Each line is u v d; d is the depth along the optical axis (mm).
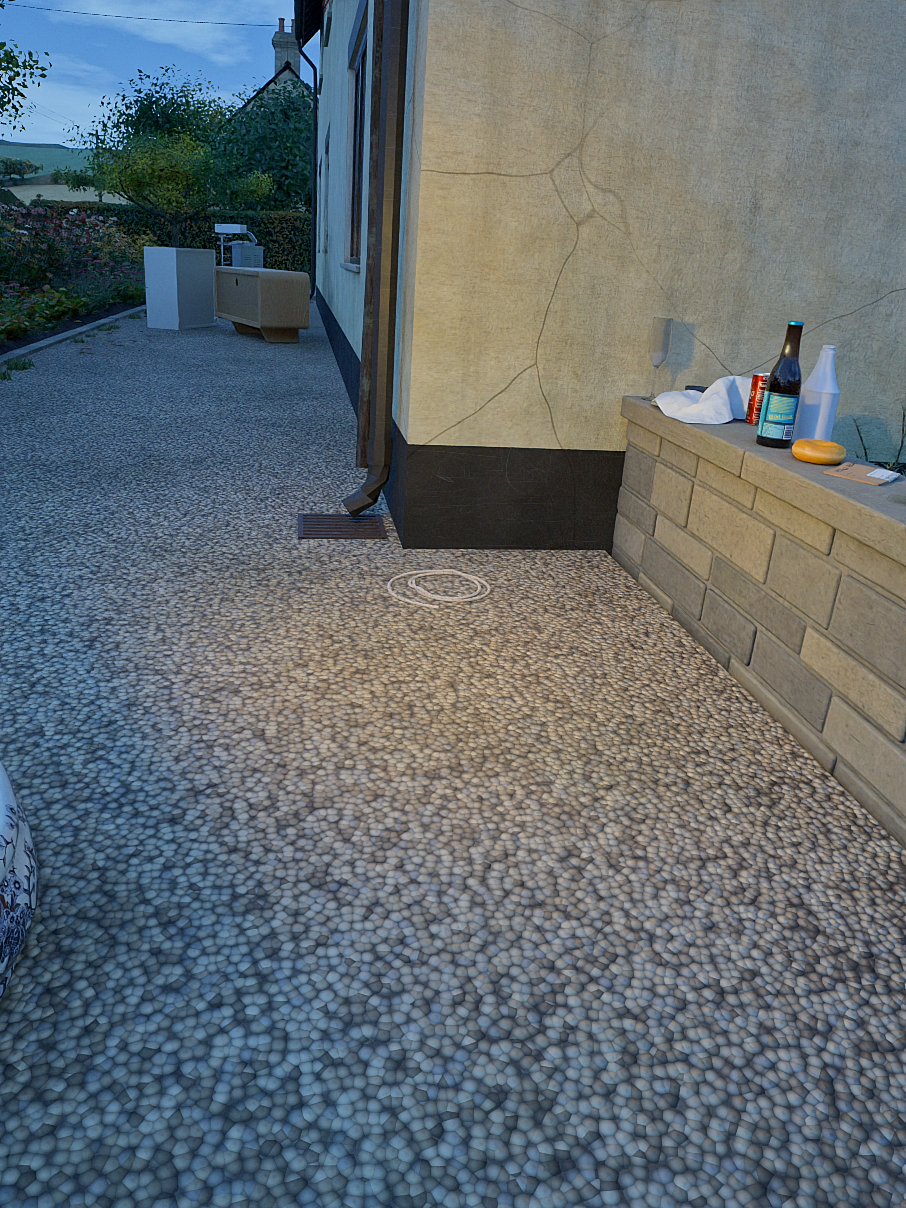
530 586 2205
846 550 1430
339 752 1414
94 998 911
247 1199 722
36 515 2488
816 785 1412
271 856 1158
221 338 7651
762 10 2029
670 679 1752
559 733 1520
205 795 1276
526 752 1453
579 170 2108
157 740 1407
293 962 985
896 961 1041
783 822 1308
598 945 1043
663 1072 875
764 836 1272
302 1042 882
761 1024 940
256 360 6268
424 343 2210
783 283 2312
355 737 1461
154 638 1768
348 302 4986
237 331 8269
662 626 2014
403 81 2118
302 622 1896
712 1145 799
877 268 2341
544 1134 802
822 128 2166
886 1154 794
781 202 2225
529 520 2453
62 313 7731
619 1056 891
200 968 965
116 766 1328
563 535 2490
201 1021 896
